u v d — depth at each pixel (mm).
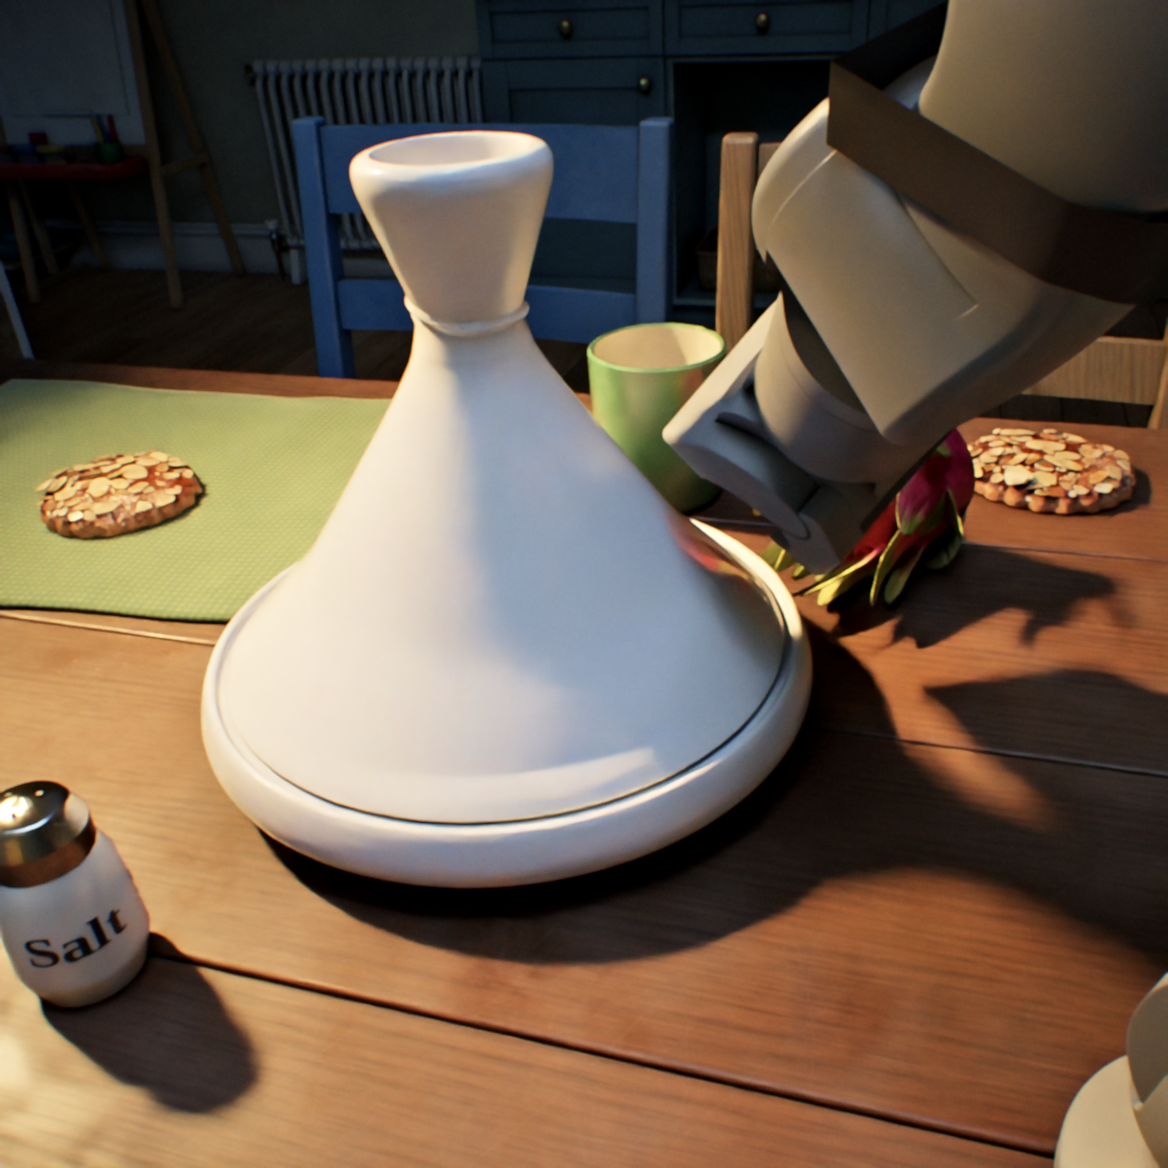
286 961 392
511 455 407
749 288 894
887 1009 363
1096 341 858
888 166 221
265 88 3619
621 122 2922
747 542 627
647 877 417
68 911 358
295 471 734
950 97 204
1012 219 204
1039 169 195
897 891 405
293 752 417
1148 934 383
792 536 417
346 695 412
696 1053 353
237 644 485
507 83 2944
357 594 419
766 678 448
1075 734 474
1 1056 366
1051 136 190
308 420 802
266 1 3468
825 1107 336
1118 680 503
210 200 3758
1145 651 521
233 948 399
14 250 3838
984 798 443
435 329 402
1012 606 559
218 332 3420
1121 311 237
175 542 659
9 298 2446
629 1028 362
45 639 579
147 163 3884
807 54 2724
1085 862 412
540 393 416
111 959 374
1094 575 579
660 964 383
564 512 412
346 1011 373
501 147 404
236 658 473
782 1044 354
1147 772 452
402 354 3163
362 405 822
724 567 478
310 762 412
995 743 471
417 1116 340
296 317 3507
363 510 425
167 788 474
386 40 3428
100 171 3353
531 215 381
